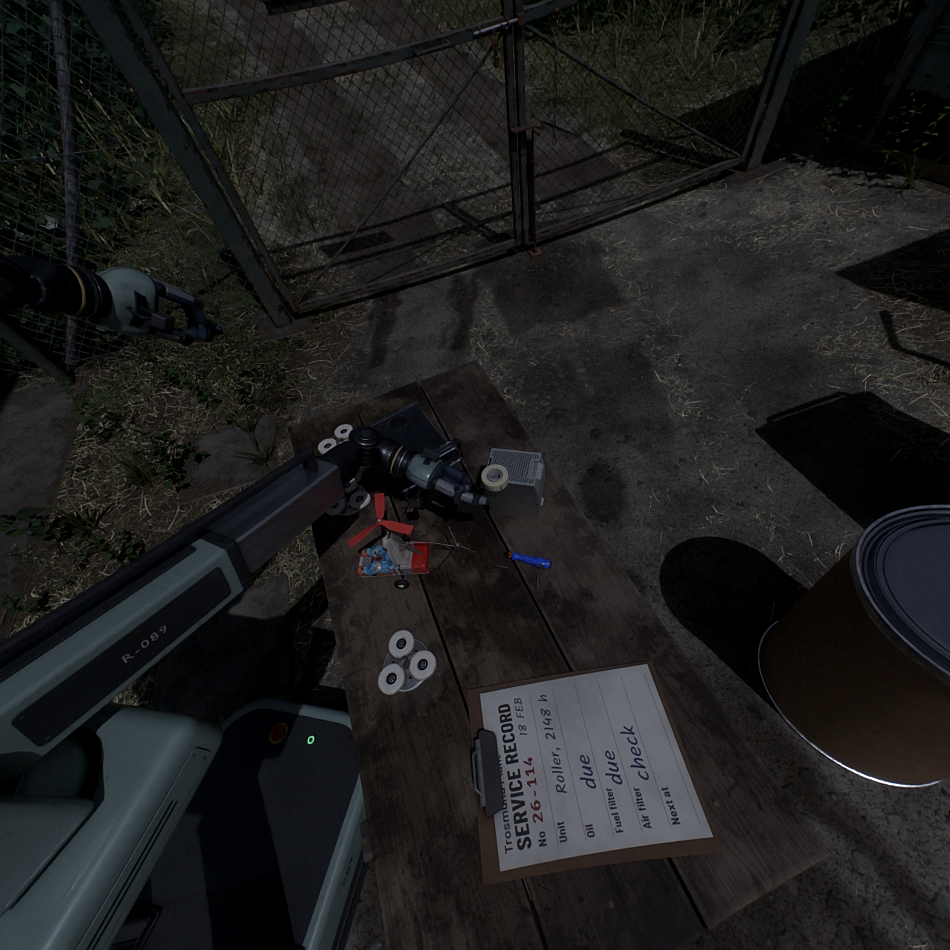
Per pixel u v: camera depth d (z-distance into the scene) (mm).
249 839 1256
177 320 2950
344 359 2825
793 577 1733
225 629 1864
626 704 811
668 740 778
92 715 571
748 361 2397
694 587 1743
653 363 2478
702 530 1874
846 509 1868
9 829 498
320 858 1212
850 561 1114
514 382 2528
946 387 2156
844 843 1339
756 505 1915
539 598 940
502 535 1036
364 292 3095
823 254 2804
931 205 2911
